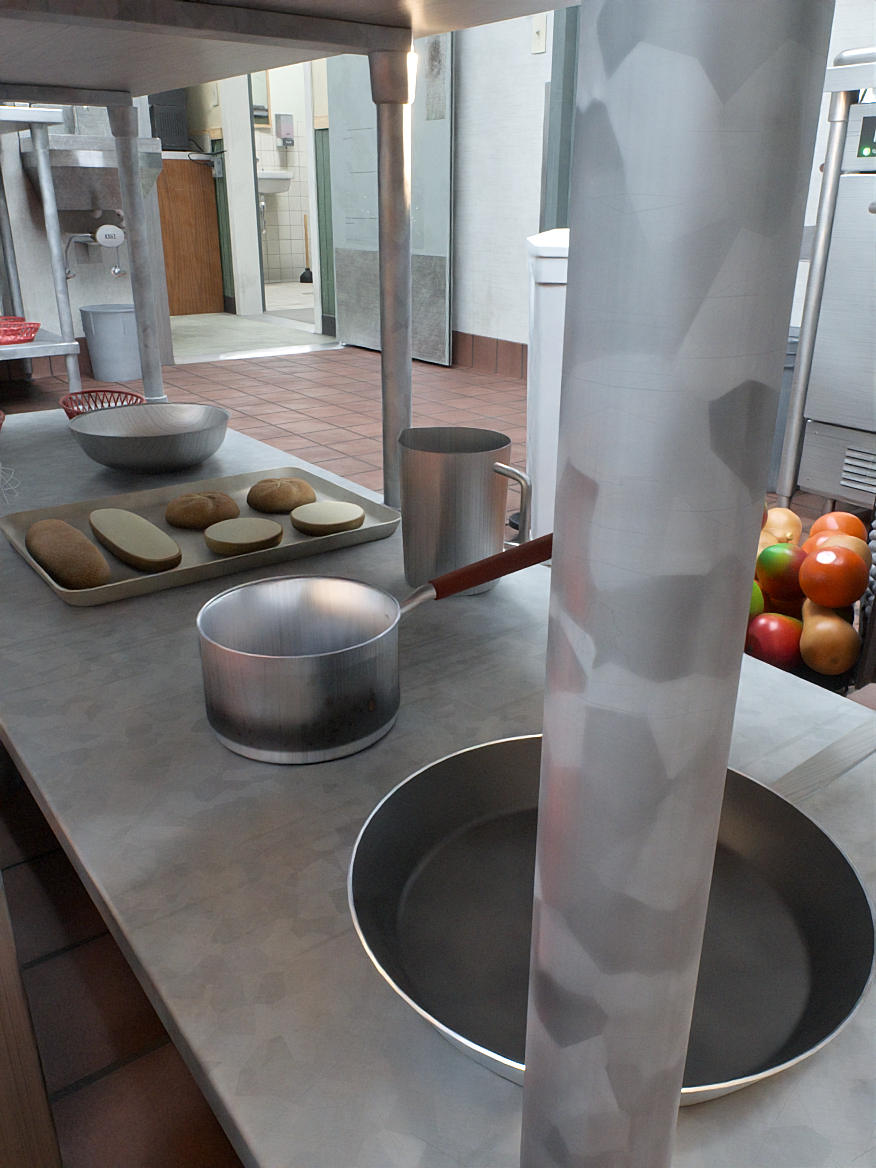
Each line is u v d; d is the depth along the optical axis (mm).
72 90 1769
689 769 195
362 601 859
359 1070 494
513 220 3599
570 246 174
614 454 172
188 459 1509
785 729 813
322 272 4808
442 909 600
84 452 1669
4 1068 519
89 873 639
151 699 855
